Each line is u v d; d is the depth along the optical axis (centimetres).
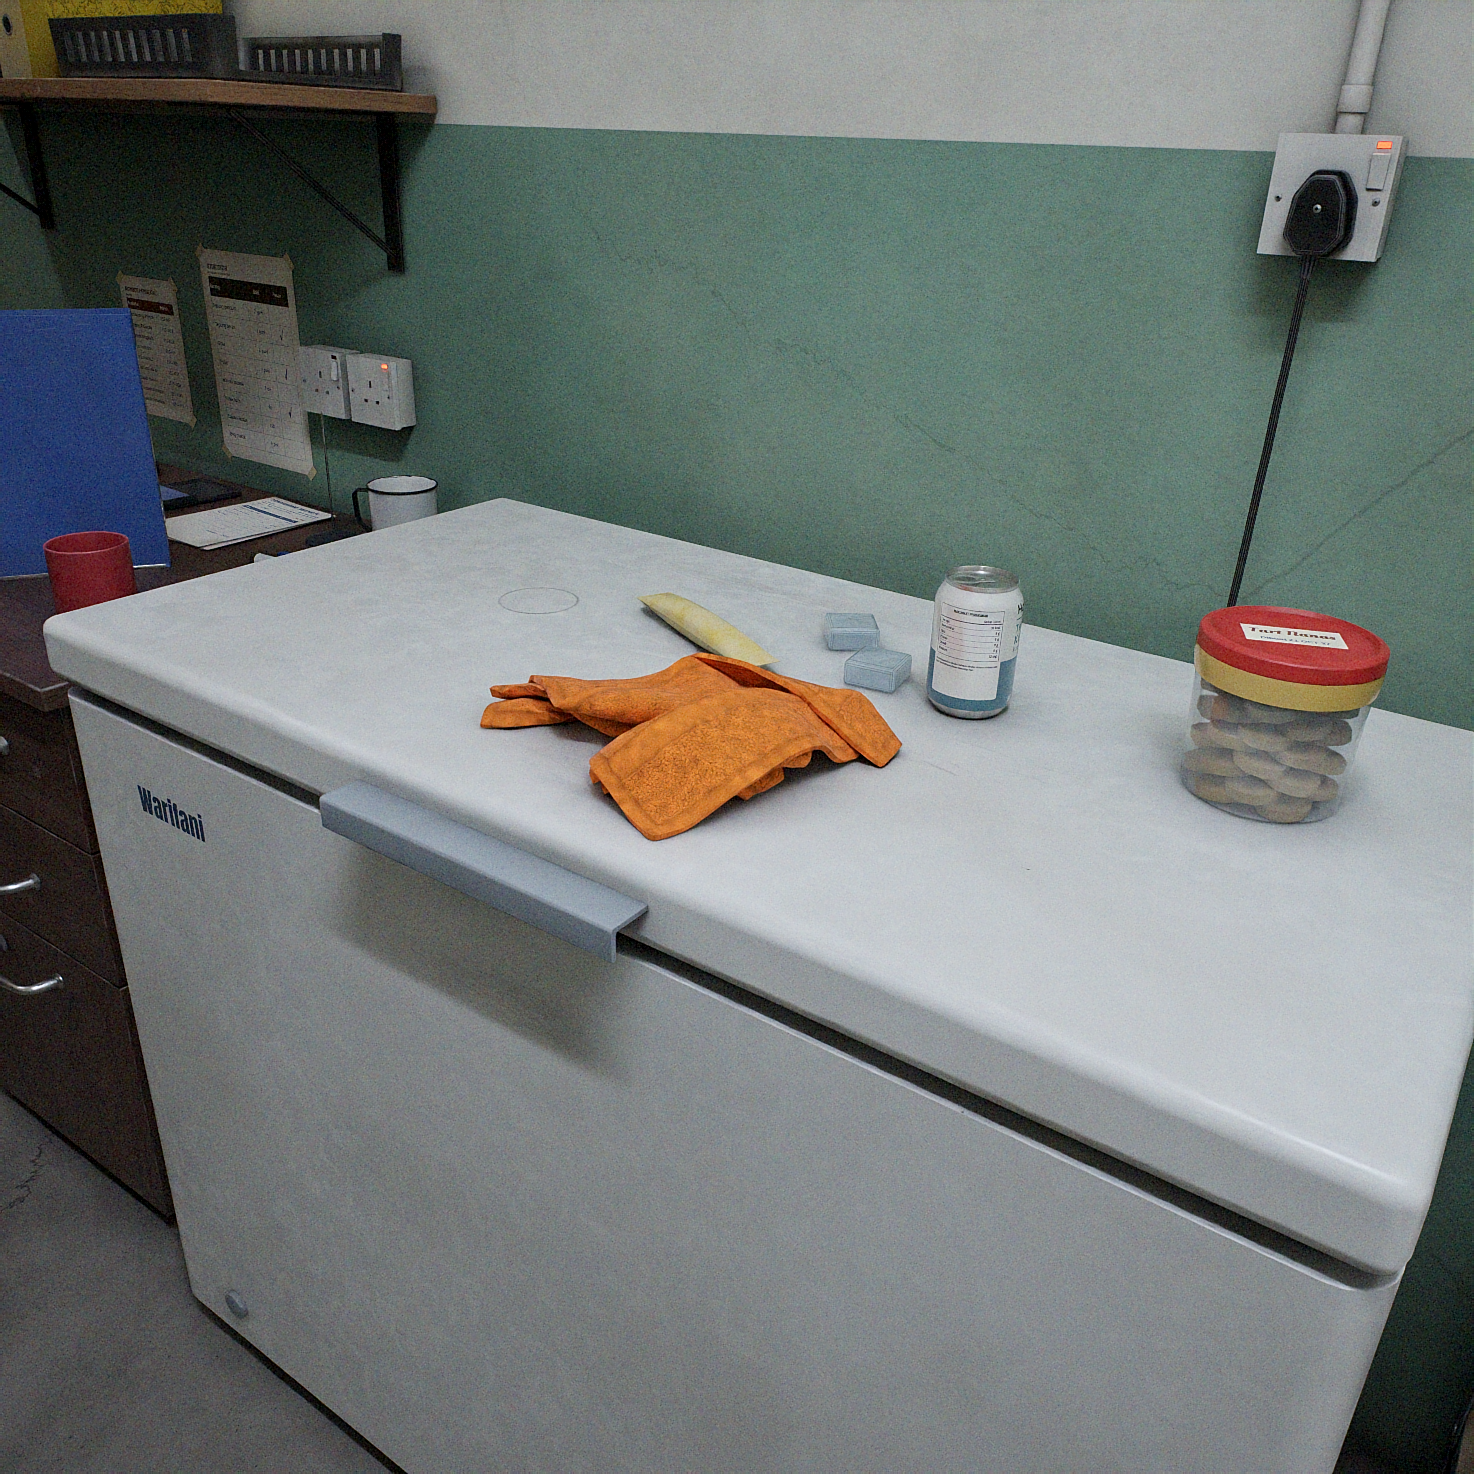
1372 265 97.9
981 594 91.0
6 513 146.3
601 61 131.9
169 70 130.1
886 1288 74.3
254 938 105.2
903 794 83.9
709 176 128.9
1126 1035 61.6
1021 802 83.5
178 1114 126.7
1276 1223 57.3
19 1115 171.9
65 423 145.0
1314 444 104.4
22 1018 159.0
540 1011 85.2
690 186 130.6
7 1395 134.2
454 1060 93.5
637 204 135.0
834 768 87.1
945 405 122.2
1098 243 109.1
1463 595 101.7
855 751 87.8
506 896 76.8
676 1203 83.5
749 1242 80.4
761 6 119.7
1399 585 104.2
